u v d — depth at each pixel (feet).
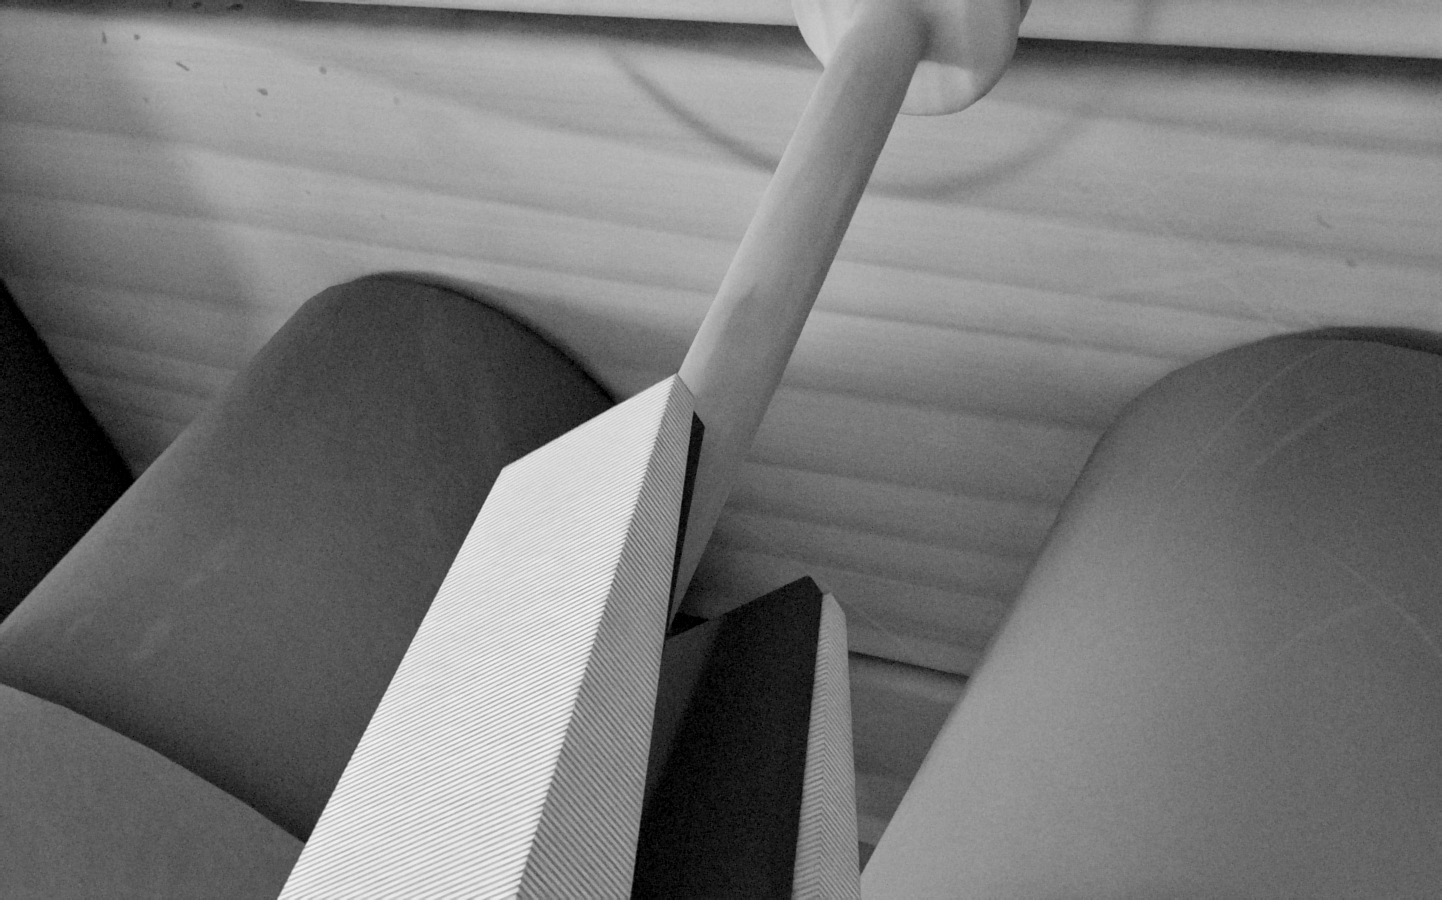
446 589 0.332
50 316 0.959
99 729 0.584
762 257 0.406
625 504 0.310
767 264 0.404
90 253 0.896
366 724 0.642
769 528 0.813
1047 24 0.559
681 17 0.622
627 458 0.324
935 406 0.706
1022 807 0.488
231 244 0.837
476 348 0.757
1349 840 0.444
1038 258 0.628
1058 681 0.523
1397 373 0.566
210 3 0.747
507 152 0.709
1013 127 0.593
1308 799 0.454
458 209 0.747
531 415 0.749
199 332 0.905
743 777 0.338
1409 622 0.493
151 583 0.663
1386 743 0.464
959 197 0.624
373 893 0.262
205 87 0.762
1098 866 0.456
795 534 0.807
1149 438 0.599
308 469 0.701
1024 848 0.474
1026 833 0.478
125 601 0.659
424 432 0.723
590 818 0.259
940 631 0.812
